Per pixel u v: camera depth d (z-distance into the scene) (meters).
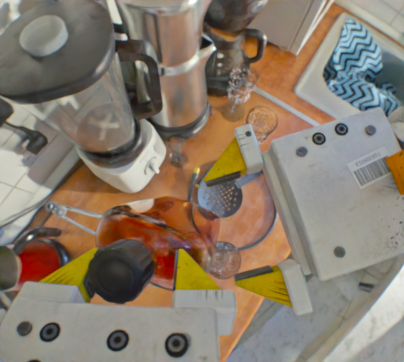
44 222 0.552
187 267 0.128
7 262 0.448
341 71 0.853
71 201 0.572
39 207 0.564
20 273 0.380
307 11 0.553
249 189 0.595
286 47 0.681
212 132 0.635
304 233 0.128
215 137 0.631
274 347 1.059
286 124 0.649
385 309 0.572
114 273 0.115
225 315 0.105
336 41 0.743
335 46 0.749
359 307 0.615
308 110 0.663
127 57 0.279
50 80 0.223
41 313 0.084
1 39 0.239
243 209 0.581
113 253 0.116
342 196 0.127
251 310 0.519
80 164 0.593
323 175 0.130
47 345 0.073
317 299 1.124
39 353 0.070
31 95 0.220
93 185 0.586
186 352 0.076
